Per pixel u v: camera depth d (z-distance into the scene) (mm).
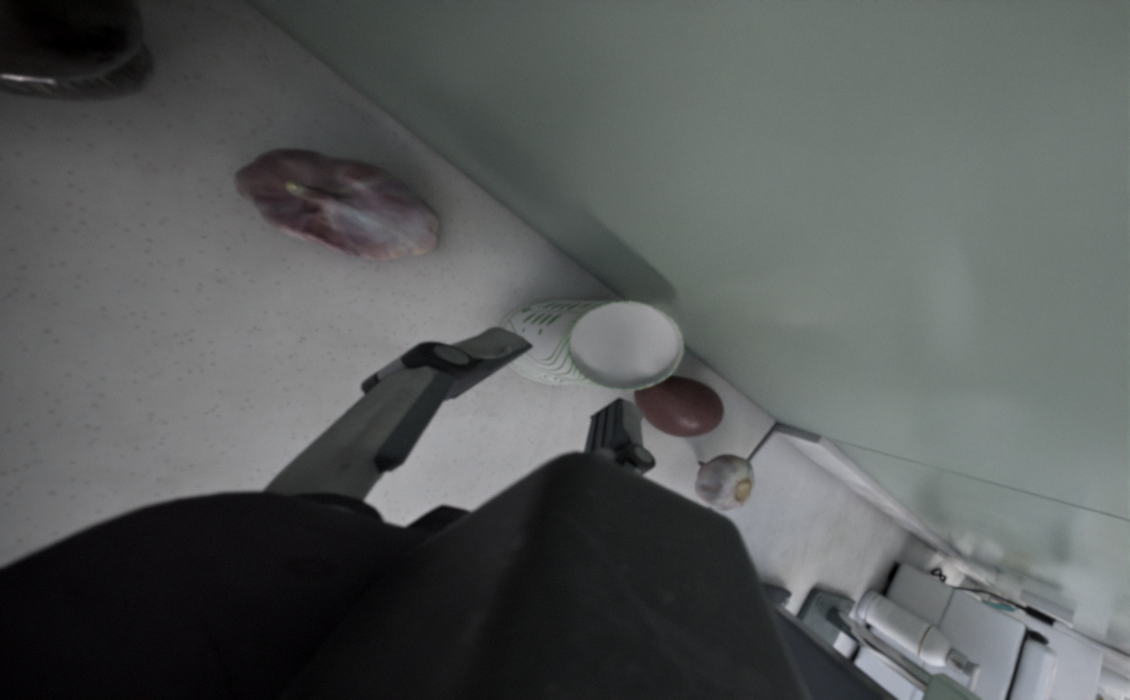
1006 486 235
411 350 68
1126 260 75
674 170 113
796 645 324
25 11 89
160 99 130
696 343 265
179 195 135
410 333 183
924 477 309
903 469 317
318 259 159
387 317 177
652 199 131
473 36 101
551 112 115
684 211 129
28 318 120
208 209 139
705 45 75
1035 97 59
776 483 400
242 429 152
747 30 69
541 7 84
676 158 108
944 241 91
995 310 103
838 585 533
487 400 209
